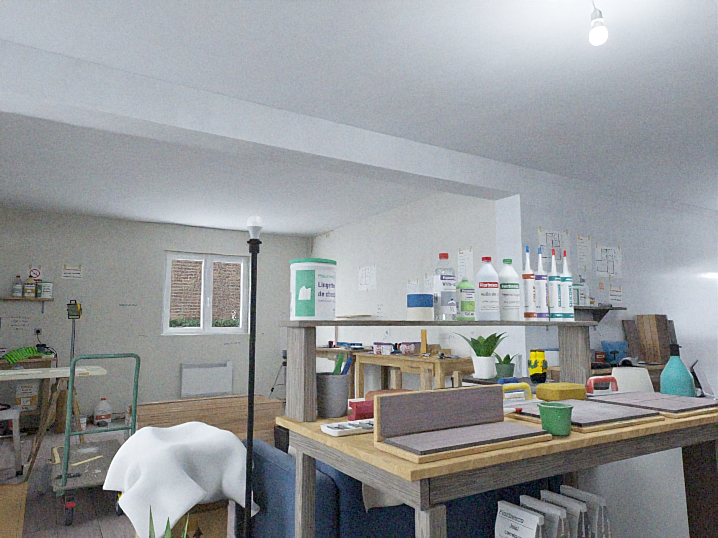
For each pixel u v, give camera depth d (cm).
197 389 673.5
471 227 479.8
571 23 232.1
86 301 622.8
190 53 255.8
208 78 281.1
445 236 510.9
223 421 436.7
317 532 173.0
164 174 458.6
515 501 223.0
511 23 231.3
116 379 632.2
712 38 246.7
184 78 281.3
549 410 131.6
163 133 295.0
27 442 507.8
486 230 463.0
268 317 743.9
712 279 593.7
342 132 342.9
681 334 547.3
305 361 151.1
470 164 404.6
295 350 156.4
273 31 236.5
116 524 295.6
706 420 160.6
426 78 281.2
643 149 398.7
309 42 245.5
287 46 249.0
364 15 224.5
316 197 540.7
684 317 553.8
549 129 355.8
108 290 636.4
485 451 114.4
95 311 626.9
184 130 290.3
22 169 446.1
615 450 141.5
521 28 235.3
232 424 420.0
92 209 596.8
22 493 352.8
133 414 310.7
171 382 665.3
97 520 302.2
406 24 231.3
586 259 472.8
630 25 234.6
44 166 437.3
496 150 397.4
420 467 102.1
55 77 255.9
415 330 544.4
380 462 109.0
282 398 743.7
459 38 242.7
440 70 272.6
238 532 228.7
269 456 210.7
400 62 264.1
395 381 276.6
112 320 635.7
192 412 423.7
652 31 239.7
